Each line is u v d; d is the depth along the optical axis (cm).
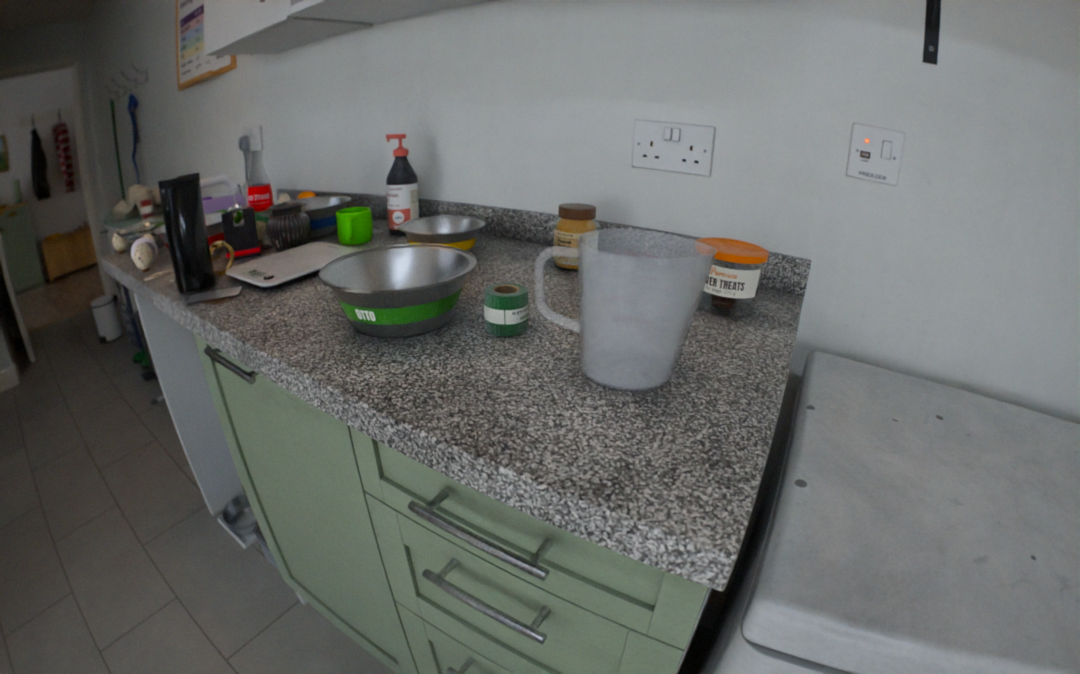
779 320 66.7
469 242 86.5
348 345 55.0
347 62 110.0
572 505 34.7
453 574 58.8
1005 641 24.9
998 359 63.5
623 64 79.3
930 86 56.0
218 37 96.7
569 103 87.1
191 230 66.0
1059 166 48.6
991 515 37.6
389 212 101.7
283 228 87.4
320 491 71.1
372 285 66.2
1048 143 48.5
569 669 54.8
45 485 131.0
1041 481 41.0
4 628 74.9
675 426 42.9
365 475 58.9
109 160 250.1
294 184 137.7
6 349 182.9
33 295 332.1
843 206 70.2
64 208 378.5
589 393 47.6
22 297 327.5
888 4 54.3
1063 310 54.7
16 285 326.7
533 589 49.8
